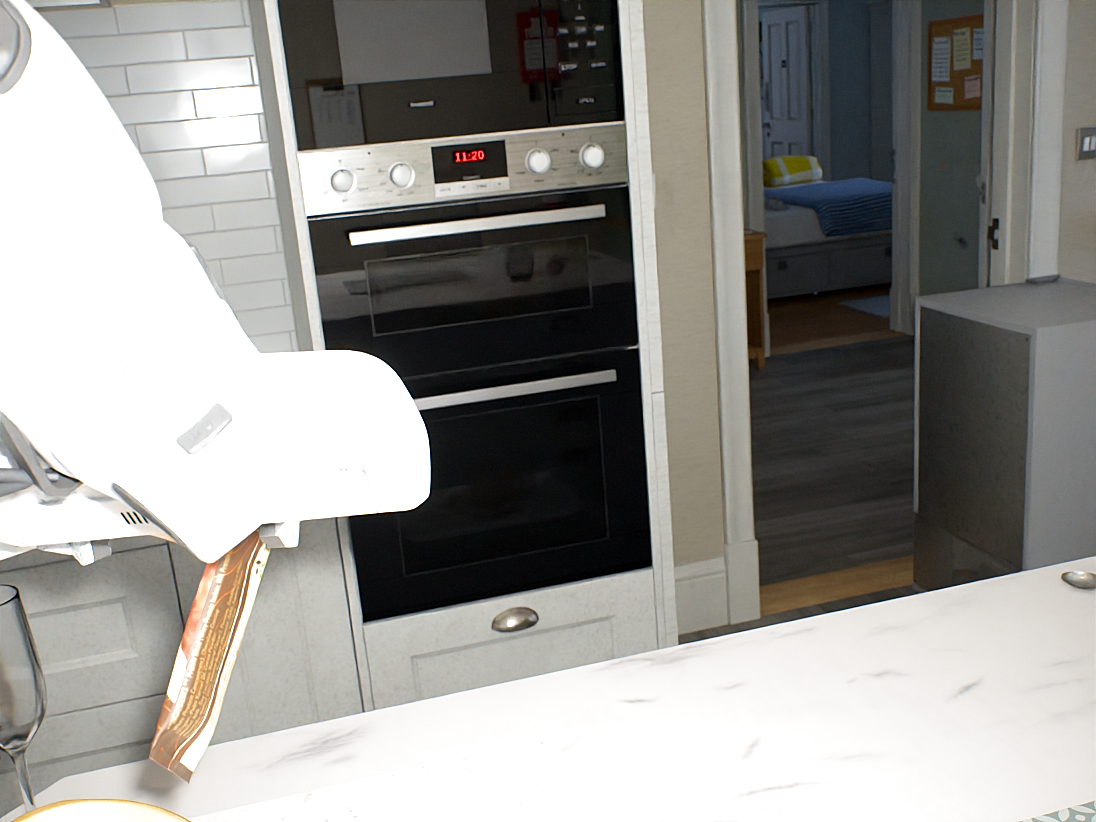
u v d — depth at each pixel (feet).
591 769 3.100
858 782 2.945
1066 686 3.306
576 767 3.115
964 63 18.103
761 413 16.557
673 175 9.171
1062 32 9.738
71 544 1.912
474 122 6.571
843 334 21.004
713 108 9.047
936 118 19.097
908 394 16.879
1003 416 8.868
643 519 7.499
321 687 7.170
